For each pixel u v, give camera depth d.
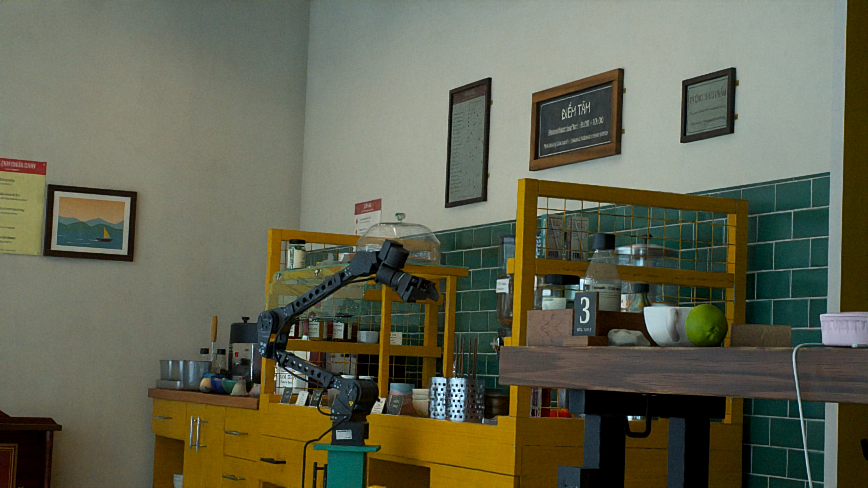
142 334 7.306
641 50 4.923
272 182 7.607
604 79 5.071
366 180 6.913
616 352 2.341
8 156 7.103
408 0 6.631
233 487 6.096
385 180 6.718
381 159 6.775
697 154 4.602
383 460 4.895
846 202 4.006
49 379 7.122
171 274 7.378
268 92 7.624
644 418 4.365
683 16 4.722
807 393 1.934
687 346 2.403
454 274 5.026
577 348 2.446
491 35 5.891
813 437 4.038
